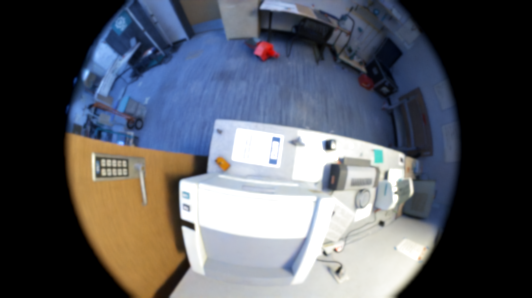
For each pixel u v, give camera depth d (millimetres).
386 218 452
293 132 504
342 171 405
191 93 1296
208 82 1319
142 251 116
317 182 476
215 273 196
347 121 1312
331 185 449
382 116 1371
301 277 200
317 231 225
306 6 742
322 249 402
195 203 230
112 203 88
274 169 483
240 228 235
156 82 1323
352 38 1041
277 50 1421
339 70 1428
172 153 447
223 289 183
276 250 240
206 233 236
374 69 1105
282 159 489
